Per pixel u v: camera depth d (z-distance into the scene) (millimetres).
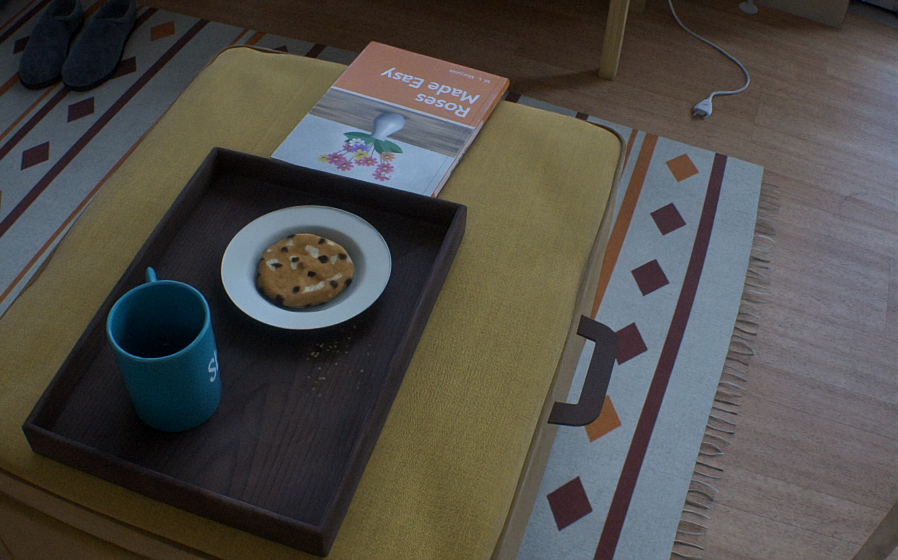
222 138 1029
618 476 1257
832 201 1654
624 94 1837
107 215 945
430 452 777
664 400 1344
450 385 821
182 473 739
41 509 767
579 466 1267
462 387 820
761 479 1261
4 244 1506
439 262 863
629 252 1541
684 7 2076
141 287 742
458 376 828
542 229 953
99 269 895
